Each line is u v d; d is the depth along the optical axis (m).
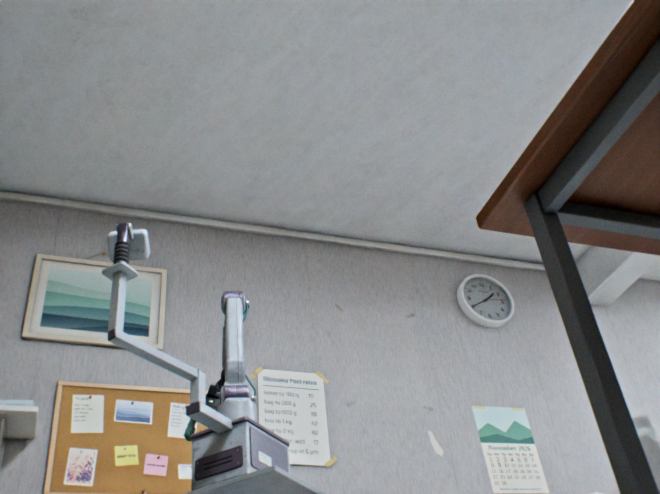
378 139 3.129
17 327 2.807
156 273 3.137
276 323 3.195
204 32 2.637
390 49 2.774
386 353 3.287
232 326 2.125
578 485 3.195
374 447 2.989
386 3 2.618
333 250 3.550
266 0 2.562
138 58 2.695
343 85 2.885
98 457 2.604
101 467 2.587
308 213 3.454
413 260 3.680
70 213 3.193
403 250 3.674
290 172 3.231
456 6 2.657
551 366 3.554
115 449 2.639
